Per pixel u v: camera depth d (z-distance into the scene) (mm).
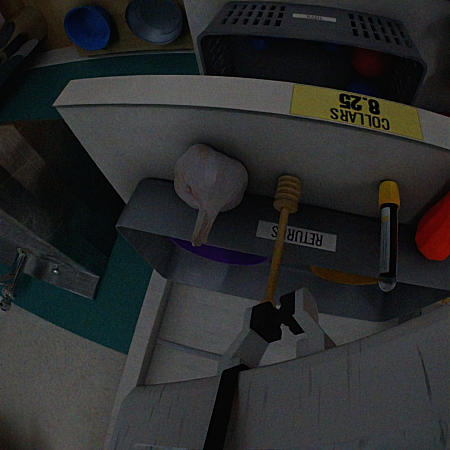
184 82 204
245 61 494
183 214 275
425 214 215
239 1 386
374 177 211
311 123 184
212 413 110
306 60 456
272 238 256
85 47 827
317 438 80
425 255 218
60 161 433
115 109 218
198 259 460
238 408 110
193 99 195
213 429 101
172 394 140
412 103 338
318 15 340
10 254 640
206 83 201
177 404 132
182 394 136
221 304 513
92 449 445
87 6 695
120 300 574
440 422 58
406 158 181
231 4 382
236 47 471
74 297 588
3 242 631
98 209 559
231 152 235
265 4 371
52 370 523
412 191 210
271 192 273
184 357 480
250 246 255
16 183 342
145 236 355
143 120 223
